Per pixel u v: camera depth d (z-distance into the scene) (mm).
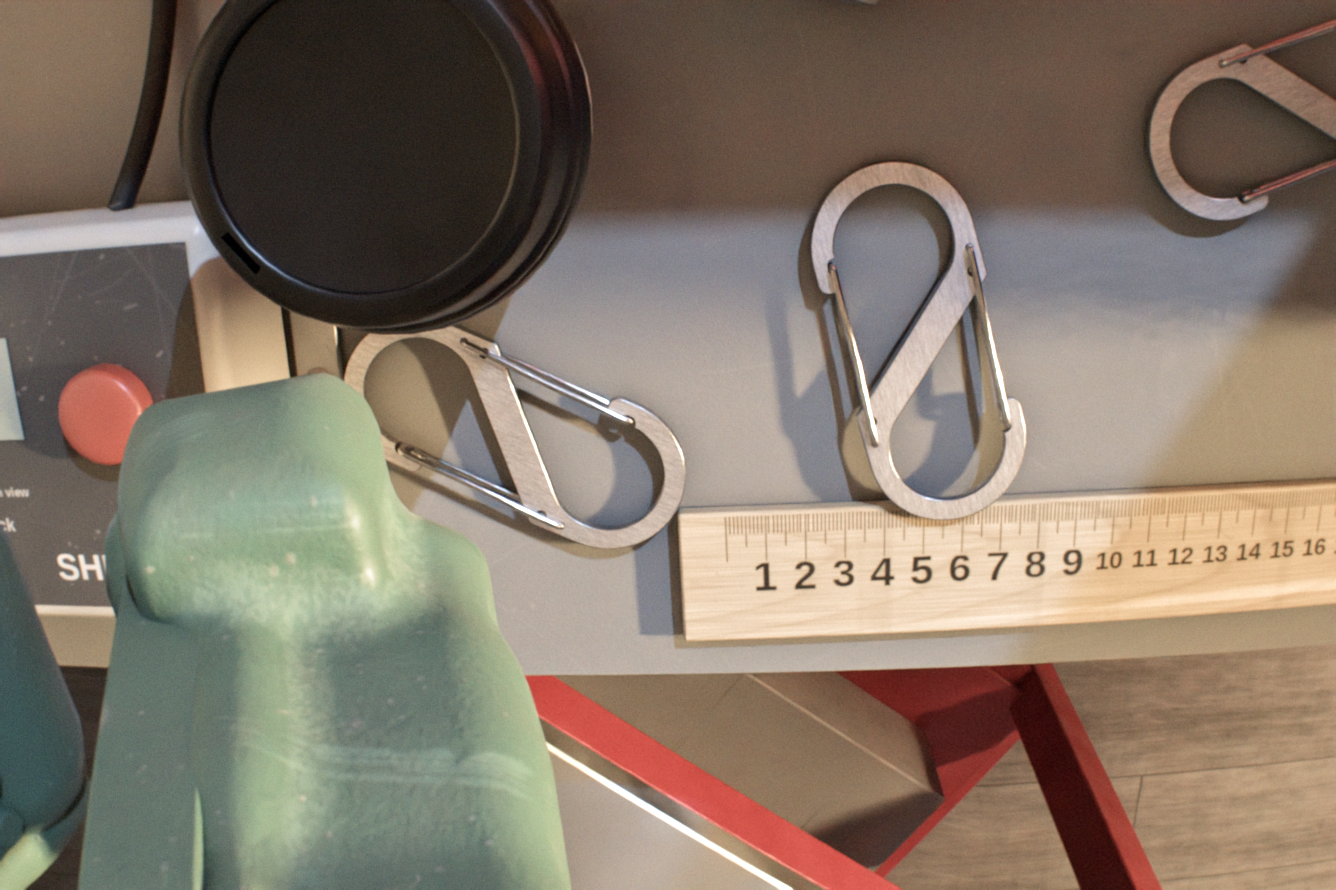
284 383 67
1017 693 969
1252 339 283
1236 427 290
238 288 255
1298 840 1276
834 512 295
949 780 998
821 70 267
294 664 58
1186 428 291
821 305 284
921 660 313
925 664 314
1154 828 1270
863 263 280
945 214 273
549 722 462
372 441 67
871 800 888
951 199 271
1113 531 295
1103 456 294
